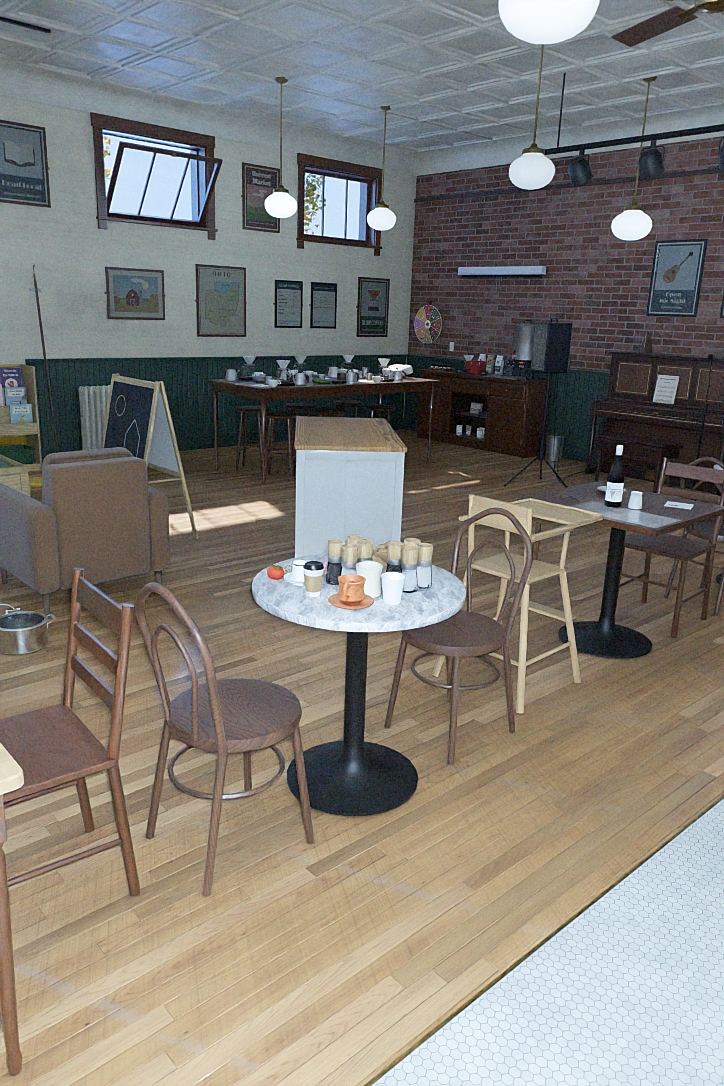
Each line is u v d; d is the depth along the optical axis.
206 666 2.129
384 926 2.244
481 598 4.847
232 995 2.005
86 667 2.325
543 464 9.283
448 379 10.224
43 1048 1.847
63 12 5.823
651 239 8.508
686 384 8.063
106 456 4.438
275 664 3.853
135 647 3.985
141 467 4.459
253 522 6.352
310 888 2.379
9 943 1.691
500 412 9.702
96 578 4.428
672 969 2.135
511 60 6.541
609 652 4.080
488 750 3.165
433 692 3.628
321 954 2.140
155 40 6.372
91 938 2.166
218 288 9.135
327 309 10.231
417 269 10.983
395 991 2.033
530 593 4.966
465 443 10.301
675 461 7.796
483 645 3.000
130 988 2.014
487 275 10.018
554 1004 2.013
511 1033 1.928
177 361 9.006
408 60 6.635
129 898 2.315
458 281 10.496
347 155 9.891
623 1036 1.932
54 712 2.399
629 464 8.706
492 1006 2.000
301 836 2.611
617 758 3.143
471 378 9.961
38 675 3.655
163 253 8.620
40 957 2.099
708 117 7.827
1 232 7.520
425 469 8.738
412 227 10.888
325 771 2.902
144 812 2.704
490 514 3.467
